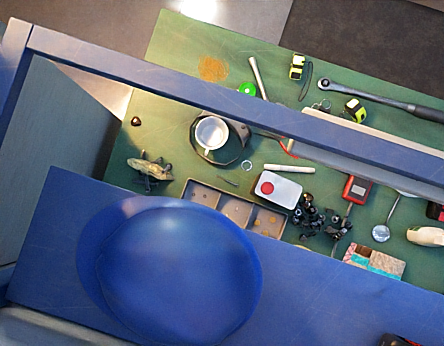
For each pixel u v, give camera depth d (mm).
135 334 777
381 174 620
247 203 1433
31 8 2278
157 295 640
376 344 777
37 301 780
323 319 779
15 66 595
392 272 1395
